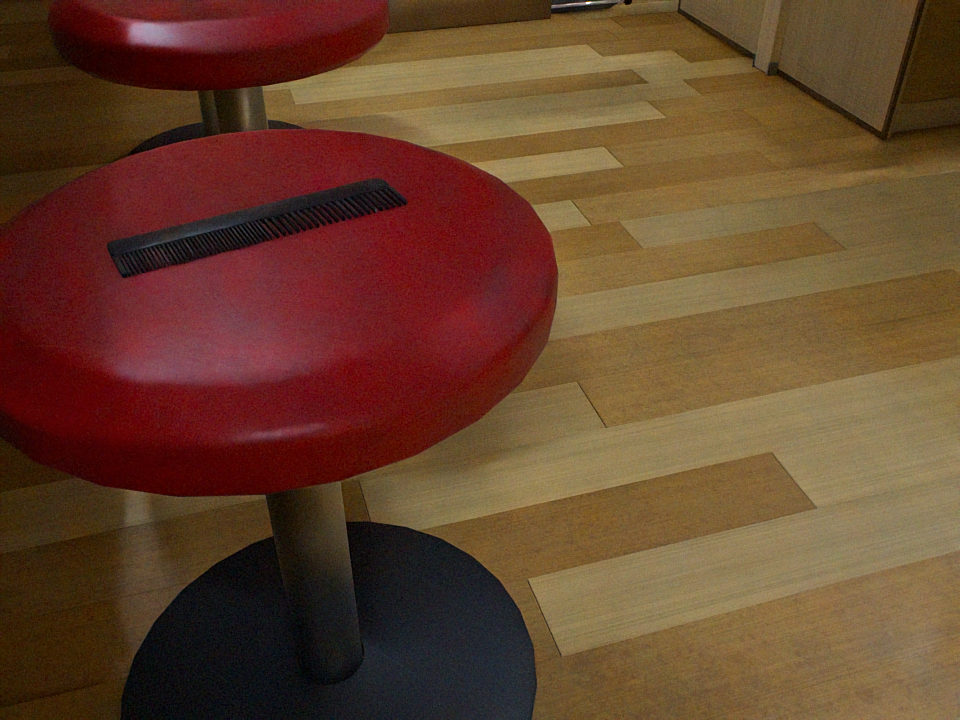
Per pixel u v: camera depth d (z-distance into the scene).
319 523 0.680
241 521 0.984
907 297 1.345
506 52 2.194
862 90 1.820
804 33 1.960
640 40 2.272
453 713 0.789
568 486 1.029
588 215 1.540
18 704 0.809
